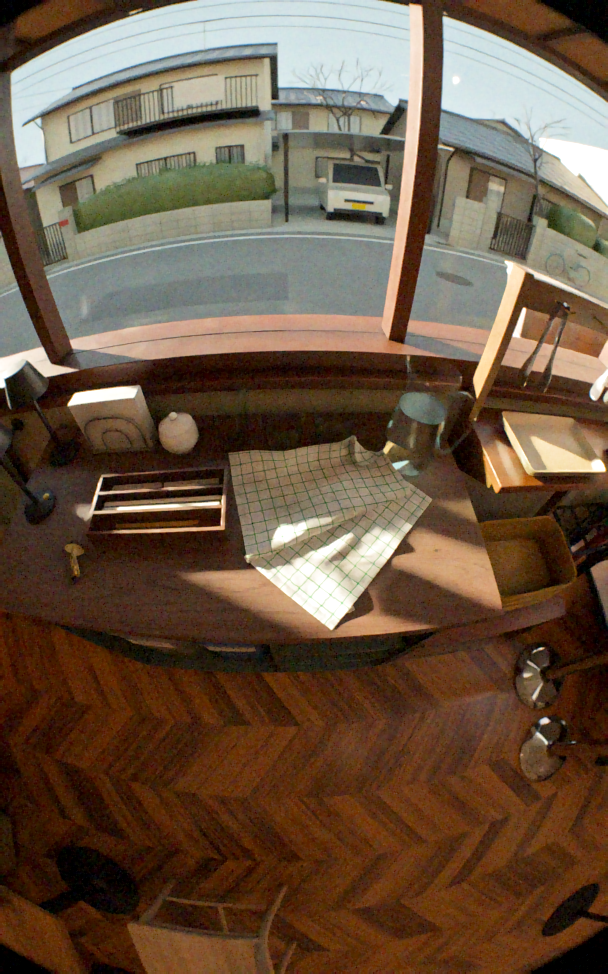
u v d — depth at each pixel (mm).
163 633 421
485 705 1024
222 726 1025
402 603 449
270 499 557
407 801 816
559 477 523
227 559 493
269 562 489
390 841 709
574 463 526
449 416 713
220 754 956
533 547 866
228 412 699
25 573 459
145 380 600
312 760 949
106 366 573
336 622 434
